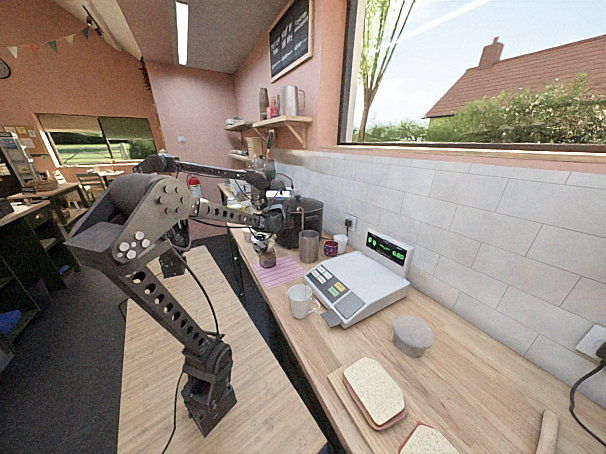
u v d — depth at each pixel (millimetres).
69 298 2011
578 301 476
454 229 686
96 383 1305
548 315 525
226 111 2822
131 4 1330
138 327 712
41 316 1774
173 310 331
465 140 4149
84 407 1185
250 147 2008
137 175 270
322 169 1299
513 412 464
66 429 1091
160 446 433
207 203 370
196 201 347
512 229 556
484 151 582
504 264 586
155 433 452
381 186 918
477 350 606
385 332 663
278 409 497
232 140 2994
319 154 1296
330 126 1309
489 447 410
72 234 238
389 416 420
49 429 1089
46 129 4892
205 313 774
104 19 3702
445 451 371
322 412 622
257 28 1616
